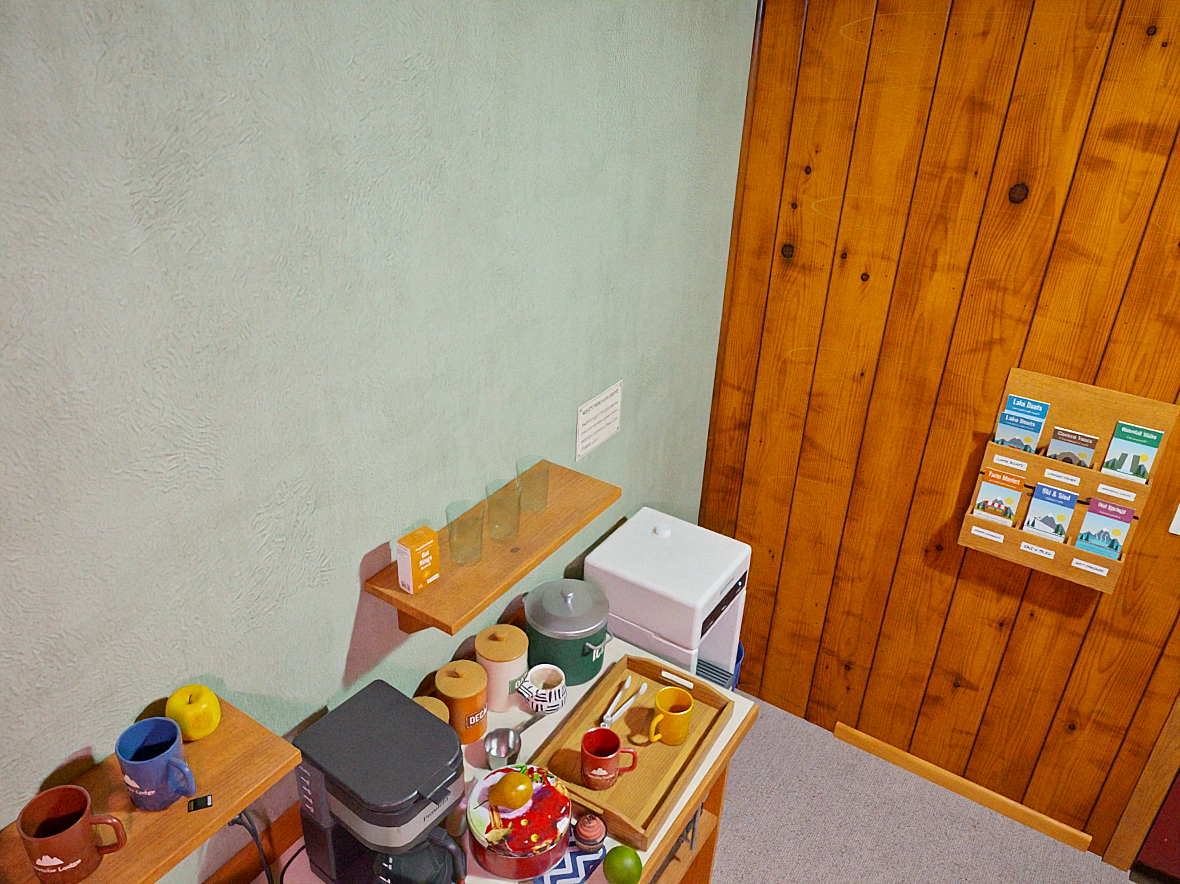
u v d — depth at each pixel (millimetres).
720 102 2358
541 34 1665
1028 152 2162
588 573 2303
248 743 1334
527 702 2011
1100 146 2075
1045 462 2348
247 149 1216
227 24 1140
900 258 2427
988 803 2901
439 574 1692
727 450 2976
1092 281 2187
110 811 1223
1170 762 2509
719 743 1954
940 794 2952
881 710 3020
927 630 2806
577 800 1801
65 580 1173
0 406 1040
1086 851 2776
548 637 2023
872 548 2808
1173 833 2600
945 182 2291
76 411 1119
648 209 2199
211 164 1177
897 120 2300
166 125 1111
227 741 1336
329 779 1453
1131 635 2455
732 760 3054
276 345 1354
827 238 2518
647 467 2641
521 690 1969
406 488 1716
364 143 1384
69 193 1036
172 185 1140
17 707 1168
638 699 2051
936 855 2749
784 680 3209
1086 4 1991
